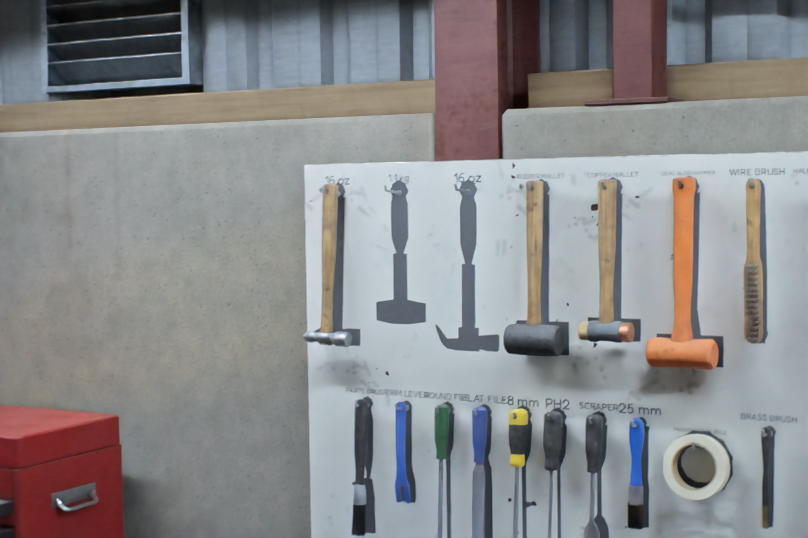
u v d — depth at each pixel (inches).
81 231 123.99
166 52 127.97
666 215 96.09
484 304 103.30
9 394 129.40
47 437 111.81
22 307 127.98
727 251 94.14
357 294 108.64
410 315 106.41
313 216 110.23
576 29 108.62
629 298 97.74
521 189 101.32
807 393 92.05
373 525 109.08
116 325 122.61
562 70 109.27
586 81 105.13
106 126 128.28
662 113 97.29
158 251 119.85
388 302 107.29
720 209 94.22
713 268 94.68
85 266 123.99
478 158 104.44
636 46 99.58
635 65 99.69
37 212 126.43
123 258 121.80
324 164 109.46
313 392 111.16
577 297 99.65
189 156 117.66
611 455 99.05
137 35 129.50
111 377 123.23
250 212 114.91
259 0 123.92
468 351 104.17
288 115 118.43
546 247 100.59
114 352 122.90
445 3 105.07
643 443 96.89
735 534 94.96
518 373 102.25
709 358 92.48
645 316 97.24
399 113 113.16
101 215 122.75
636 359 97.74
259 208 114.44
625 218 97.55
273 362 114.62
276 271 113.97
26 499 109.87
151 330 120.71
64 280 125.29
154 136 119.37
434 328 105.47
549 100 106.69
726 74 99.90
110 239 122.40
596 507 99.83
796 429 92.54
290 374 113.86
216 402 117.71
